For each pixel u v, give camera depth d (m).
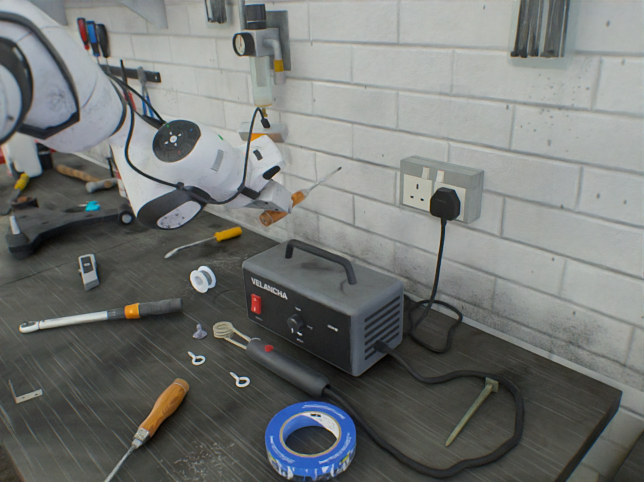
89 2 1.740
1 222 1.549
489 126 0.862
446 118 0.915
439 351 0.907
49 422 0.802
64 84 0.546
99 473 0.712
